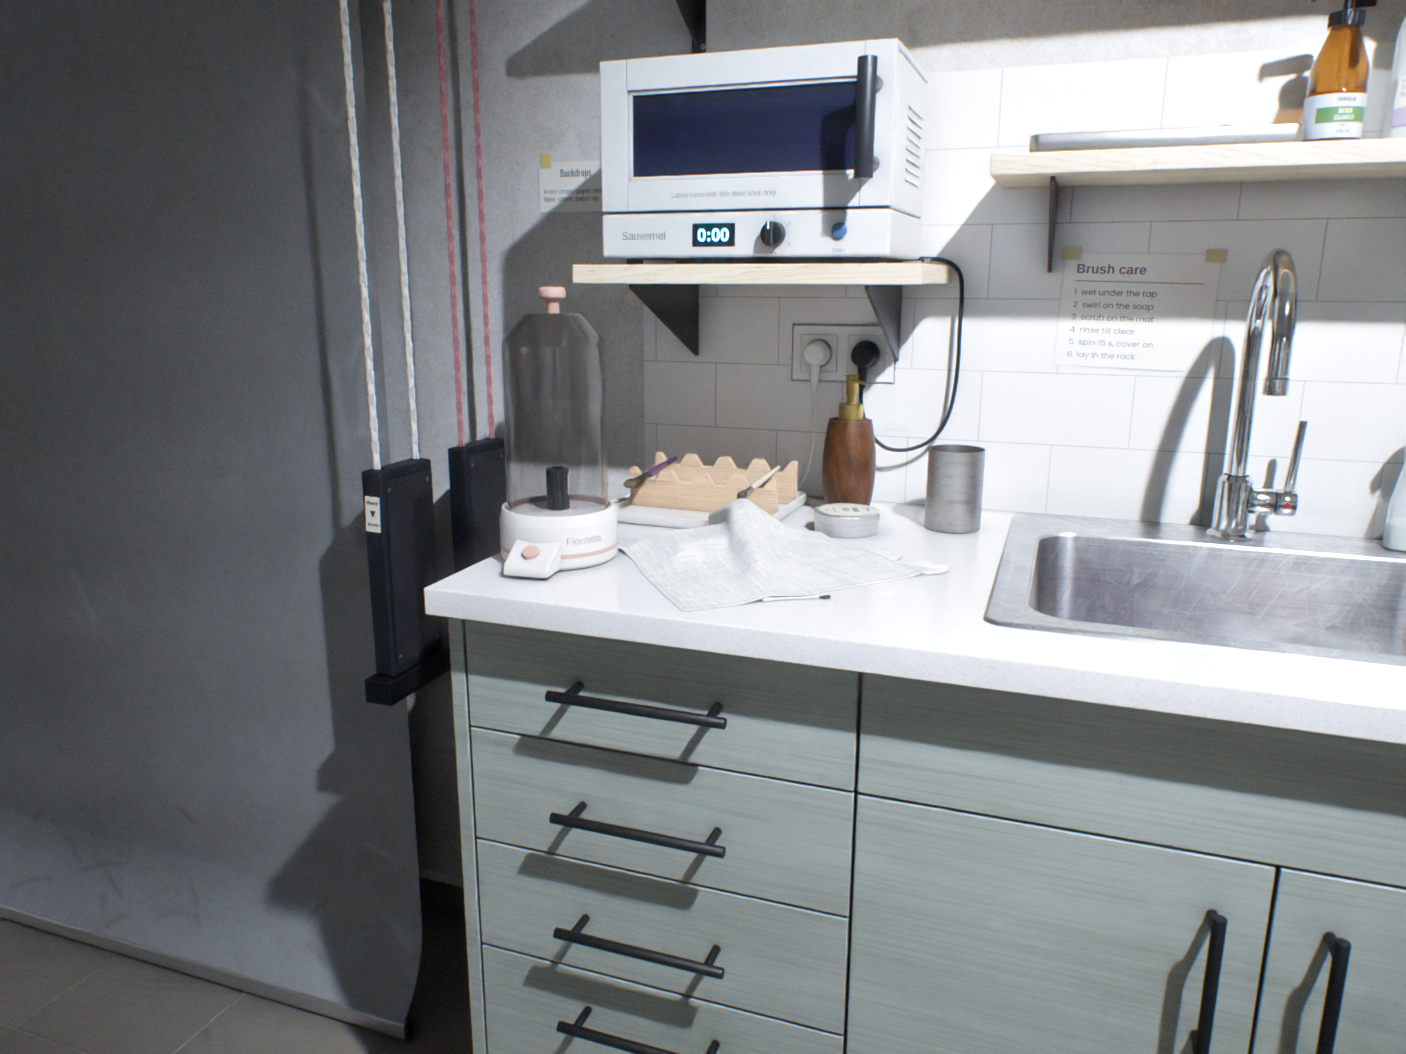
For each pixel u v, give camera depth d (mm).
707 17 1480
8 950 1917
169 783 1860
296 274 1517
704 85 1222
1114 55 1312
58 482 1790
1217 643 933
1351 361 1288
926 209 1426
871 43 1146
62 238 1663
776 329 1538
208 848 1862
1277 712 835
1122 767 928
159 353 1646
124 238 1619
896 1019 1068
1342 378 1296
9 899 2005
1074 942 981
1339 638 1252
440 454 1806
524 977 1235
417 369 1784
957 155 1397
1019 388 1435
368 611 1608
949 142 1397
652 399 1634
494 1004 1262
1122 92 1312
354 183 1323
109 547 1781
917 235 1374
